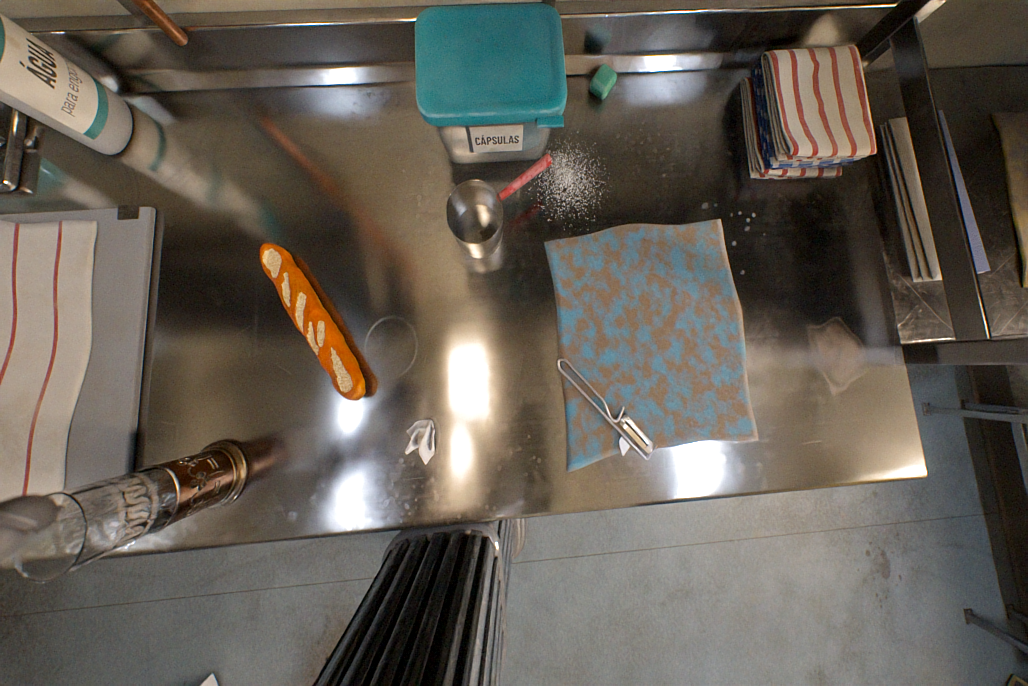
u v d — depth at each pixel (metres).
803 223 0.387
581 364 0.356
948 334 0.417
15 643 1.099
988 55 0.459
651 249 0.375
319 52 0.362
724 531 1.219
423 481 0.337
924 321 0.419
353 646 0.368
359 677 0.325
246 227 0.364
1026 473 1.102
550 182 0.383
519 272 0.368
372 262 0.364
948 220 0.343
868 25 0.380
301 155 0.377
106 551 0.225
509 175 0.383
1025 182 0.448
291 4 0.331
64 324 0.336
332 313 0.355
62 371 0.330
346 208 0.371
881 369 0.368
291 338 0.351
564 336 0.359
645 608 1.176
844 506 1.244
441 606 0.408
